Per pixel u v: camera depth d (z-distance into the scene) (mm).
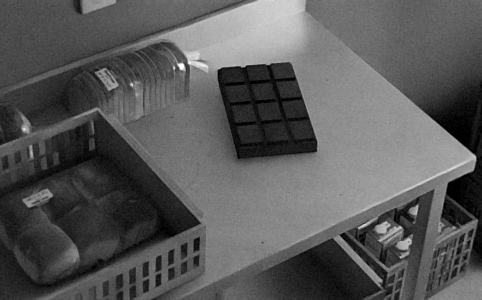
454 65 3571
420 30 3375
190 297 2327
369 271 2976
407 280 2924
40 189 2398
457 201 3670
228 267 2370
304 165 2595
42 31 2603
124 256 2362
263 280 3108
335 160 2610
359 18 3192
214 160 2596
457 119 3751
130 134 2439
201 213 2282
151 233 2396
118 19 2708
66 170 2536
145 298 2277
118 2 2679
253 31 2942
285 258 2437
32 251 2279
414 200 3516
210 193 2521
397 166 2604
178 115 2701
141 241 2393
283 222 2467
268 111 2664
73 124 2471
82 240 2309
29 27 2576
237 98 2693
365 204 2514
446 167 2607
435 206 2739
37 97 2674
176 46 2696
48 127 2442
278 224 2462
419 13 3328
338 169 2590
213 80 2797
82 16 2643
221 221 2462
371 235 3393
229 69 2768
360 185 2556
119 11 2696
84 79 2593
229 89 2715
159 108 2699
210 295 2361
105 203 2388
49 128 2440
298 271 3136
